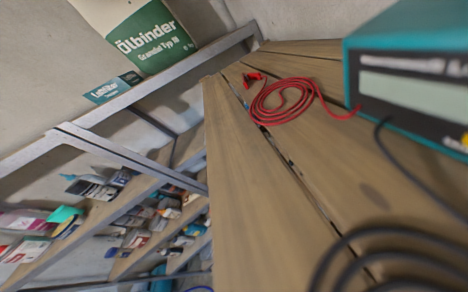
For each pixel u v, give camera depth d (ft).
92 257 3.635
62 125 1.510
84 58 2.143
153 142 3.166
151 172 2.229
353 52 0.308
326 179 0.350
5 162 1.427
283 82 0.836
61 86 2.148
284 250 0.283
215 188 0.467
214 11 2.694
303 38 1.392
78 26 1.990
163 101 2.917
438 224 0.231
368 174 0.322
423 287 0.190
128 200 2.294
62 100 2.215
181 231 4.127
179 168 2.459
